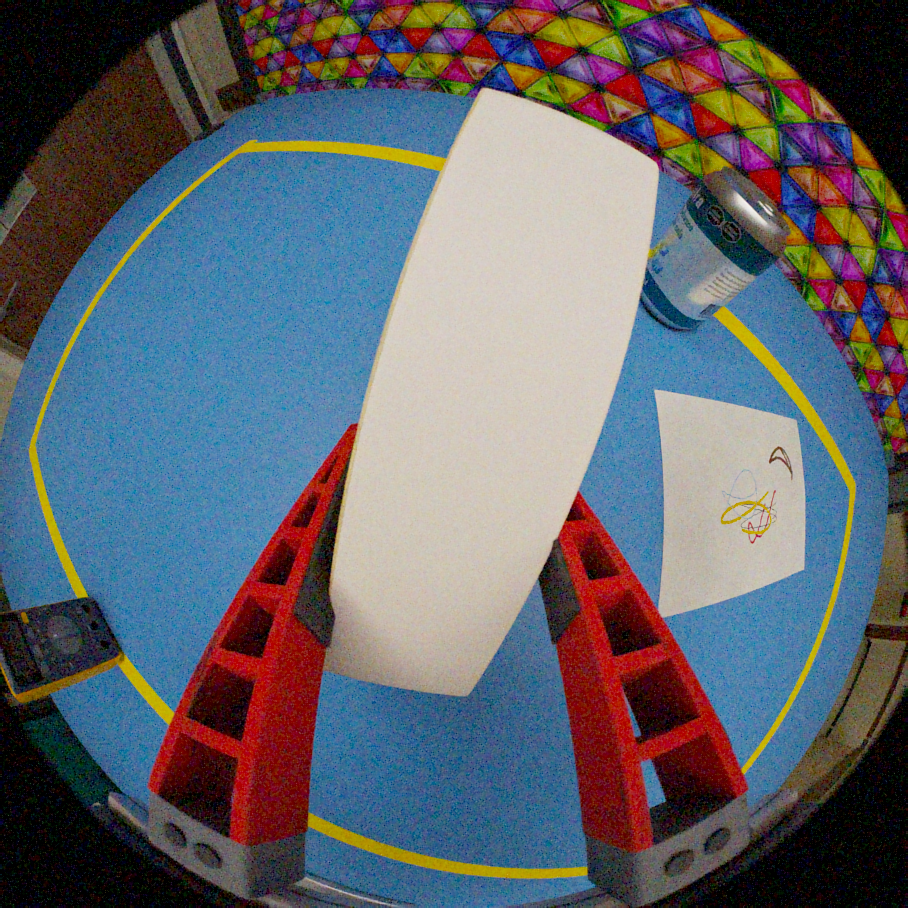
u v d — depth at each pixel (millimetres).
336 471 74
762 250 86
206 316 181
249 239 198
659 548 159
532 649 147
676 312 167
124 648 125
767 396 186
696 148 184
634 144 238
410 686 66
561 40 127
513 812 117
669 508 164
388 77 262
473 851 103
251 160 233
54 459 150
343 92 289
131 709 109
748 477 170
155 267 196
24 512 129
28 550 120
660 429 173
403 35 167
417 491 52
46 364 173
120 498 151
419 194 208
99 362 173
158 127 304
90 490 150
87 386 168
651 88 141
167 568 145
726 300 137
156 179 253
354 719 134
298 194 210
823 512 167
